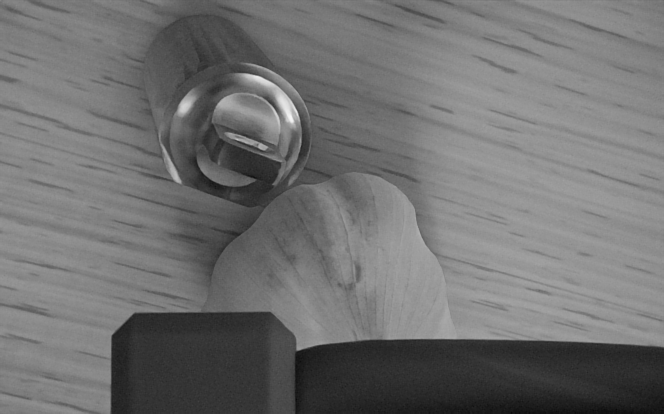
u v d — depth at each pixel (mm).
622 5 303
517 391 94
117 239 298
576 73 305
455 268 312
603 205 314
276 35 292
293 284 263
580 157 310
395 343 95
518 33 301
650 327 324
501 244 313
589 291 319
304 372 93
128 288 301
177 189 297
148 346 89
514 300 317
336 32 294
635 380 96
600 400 95
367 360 93
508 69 302
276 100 223
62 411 306
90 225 296
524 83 304
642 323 324
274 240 269
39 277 297
